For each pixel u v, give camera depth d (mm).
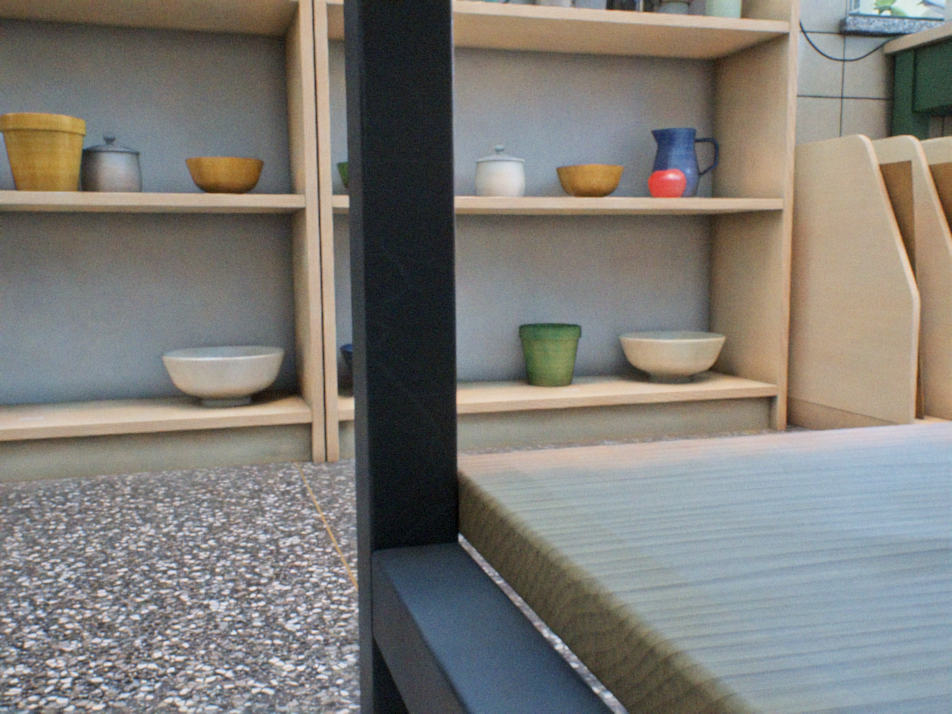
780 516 258
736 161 2178
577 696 202
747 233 2146
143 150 1916
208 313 1985
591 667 209
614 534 243
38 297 1891
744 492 284
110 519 1424
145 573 1182
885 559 222
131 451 1719
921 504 270
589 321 2232
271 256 2009
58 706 840
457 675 212
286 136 1991
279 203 1718
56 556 1254
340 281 2056
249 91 1961
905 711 150
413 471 305
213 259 1976
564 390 2008
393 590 270
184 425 1713
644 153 2225
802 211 2075
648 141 2225
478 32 1935
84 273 1909
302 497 1538
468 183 2113
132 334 1947
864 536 240
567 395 1942
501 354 2179
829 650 172
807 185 2055
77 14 1784
